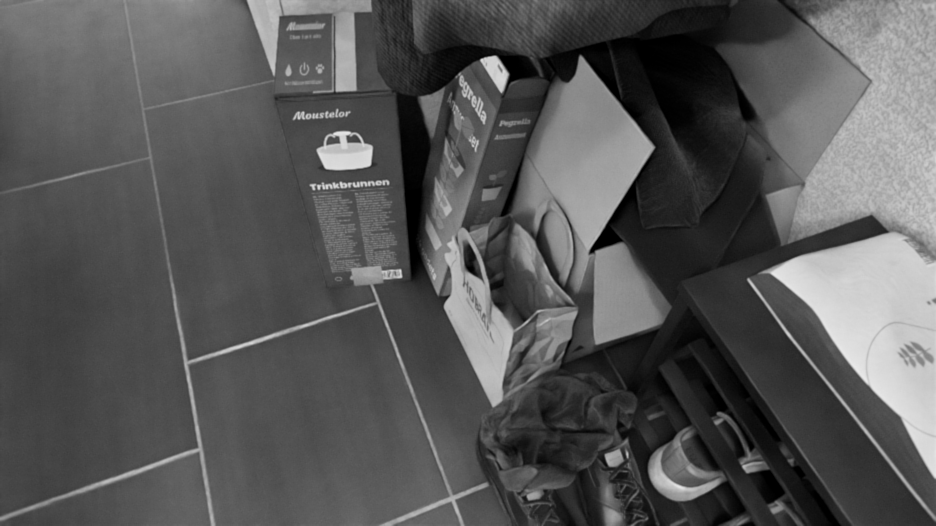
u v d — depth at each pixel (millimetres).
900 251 655
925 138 678
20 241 1107
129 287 1061
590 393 830
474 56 579
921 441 552
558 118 776
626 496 827
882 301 614
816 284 627
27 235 1115
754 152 803
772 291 652
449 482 894
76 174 1200
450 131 903
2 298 1041
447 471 903
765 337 638
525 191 892
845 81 734
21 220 1133
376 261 1030
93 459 896
